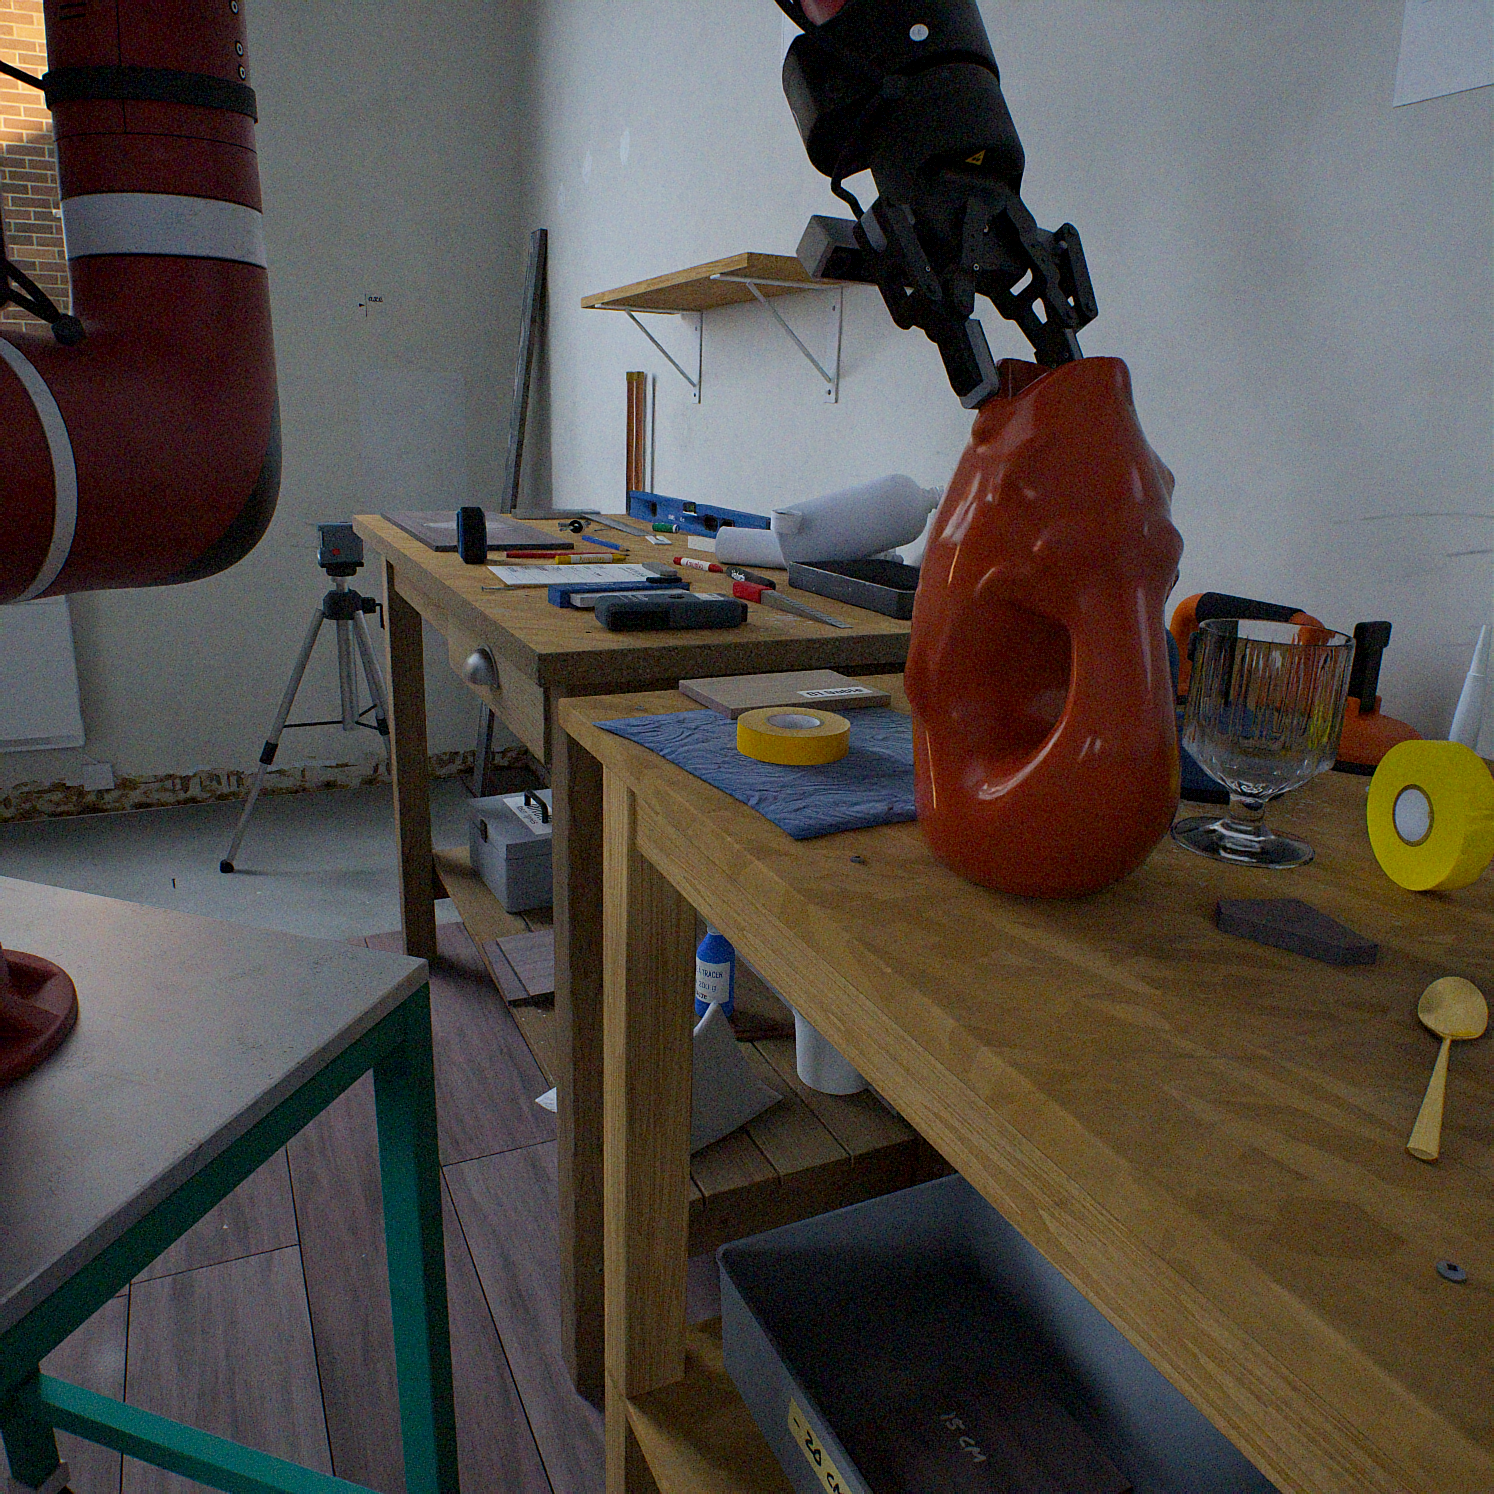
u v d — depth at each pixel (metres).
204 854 2.726
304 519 2.980
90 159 0.578
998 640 0.533
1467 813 0.531
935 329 0.540
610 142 2.345
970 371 0.528
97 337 0.581
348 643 2.598
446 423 3.069
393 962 0.739
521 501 3.217
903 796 0.681
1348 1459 0.324
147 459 0.567
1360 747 0.774
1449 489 0.832
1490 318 0.791
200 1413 1.200
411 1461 0.843
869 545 1.386
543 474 3.010
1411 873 0.569
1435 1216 0.330
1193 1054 0.415
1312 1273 0.306
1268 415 0.970
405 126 2.827
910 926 0.512
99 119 0.572
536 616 1.115
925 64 0.552
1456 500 0.828
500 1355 1.299
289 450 2.918
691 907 0.900
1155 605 0.488
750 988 1.724
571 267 2.648
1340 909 0.547
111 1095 0.584
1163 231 1.054
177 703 2.966
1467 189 0.796
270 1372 1.258
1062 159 1.164
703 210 1.965
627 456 2.329
